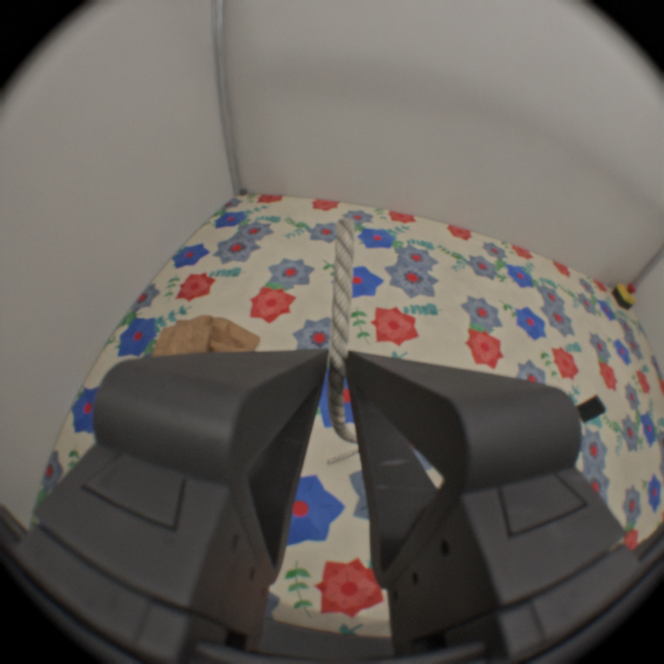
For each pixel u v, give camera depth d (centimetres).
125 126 24.5
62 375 25.0
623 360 38.6
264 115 47.6
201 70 32.6
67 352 25.9
